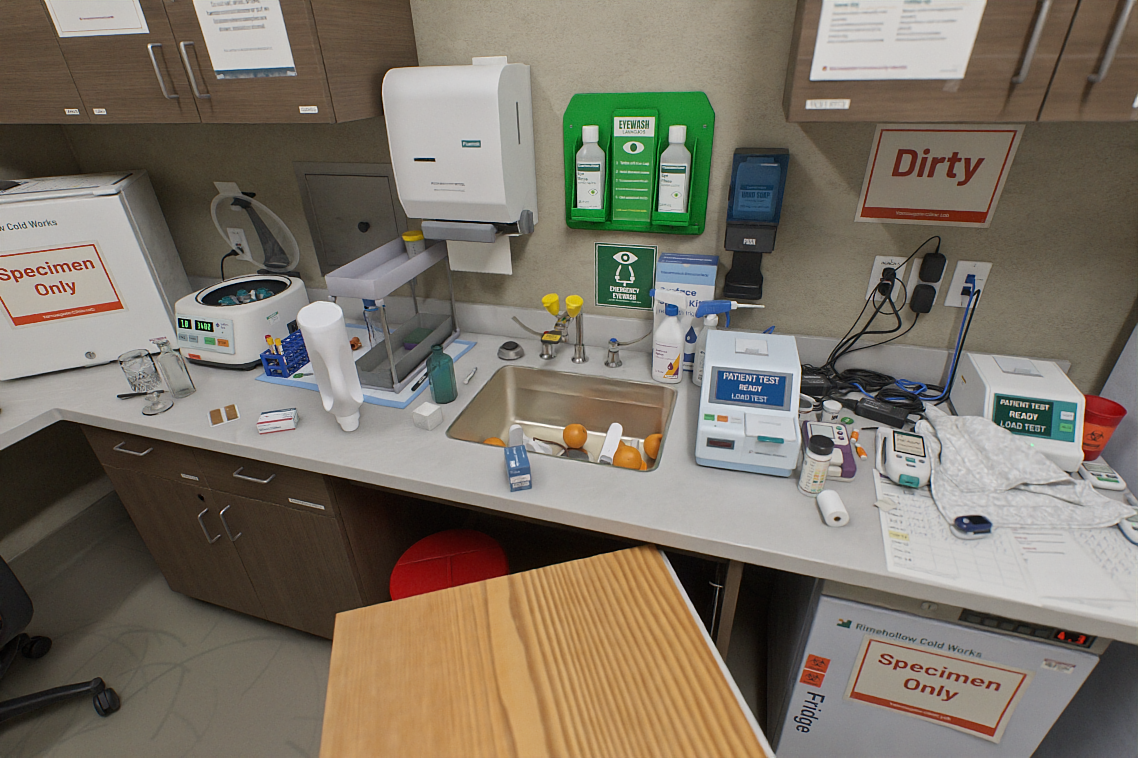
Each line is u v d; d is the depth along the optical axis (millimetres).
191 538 1683
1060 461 1117
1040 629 964
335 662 919
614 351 1617
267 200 1854
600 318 1663
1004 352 1389
